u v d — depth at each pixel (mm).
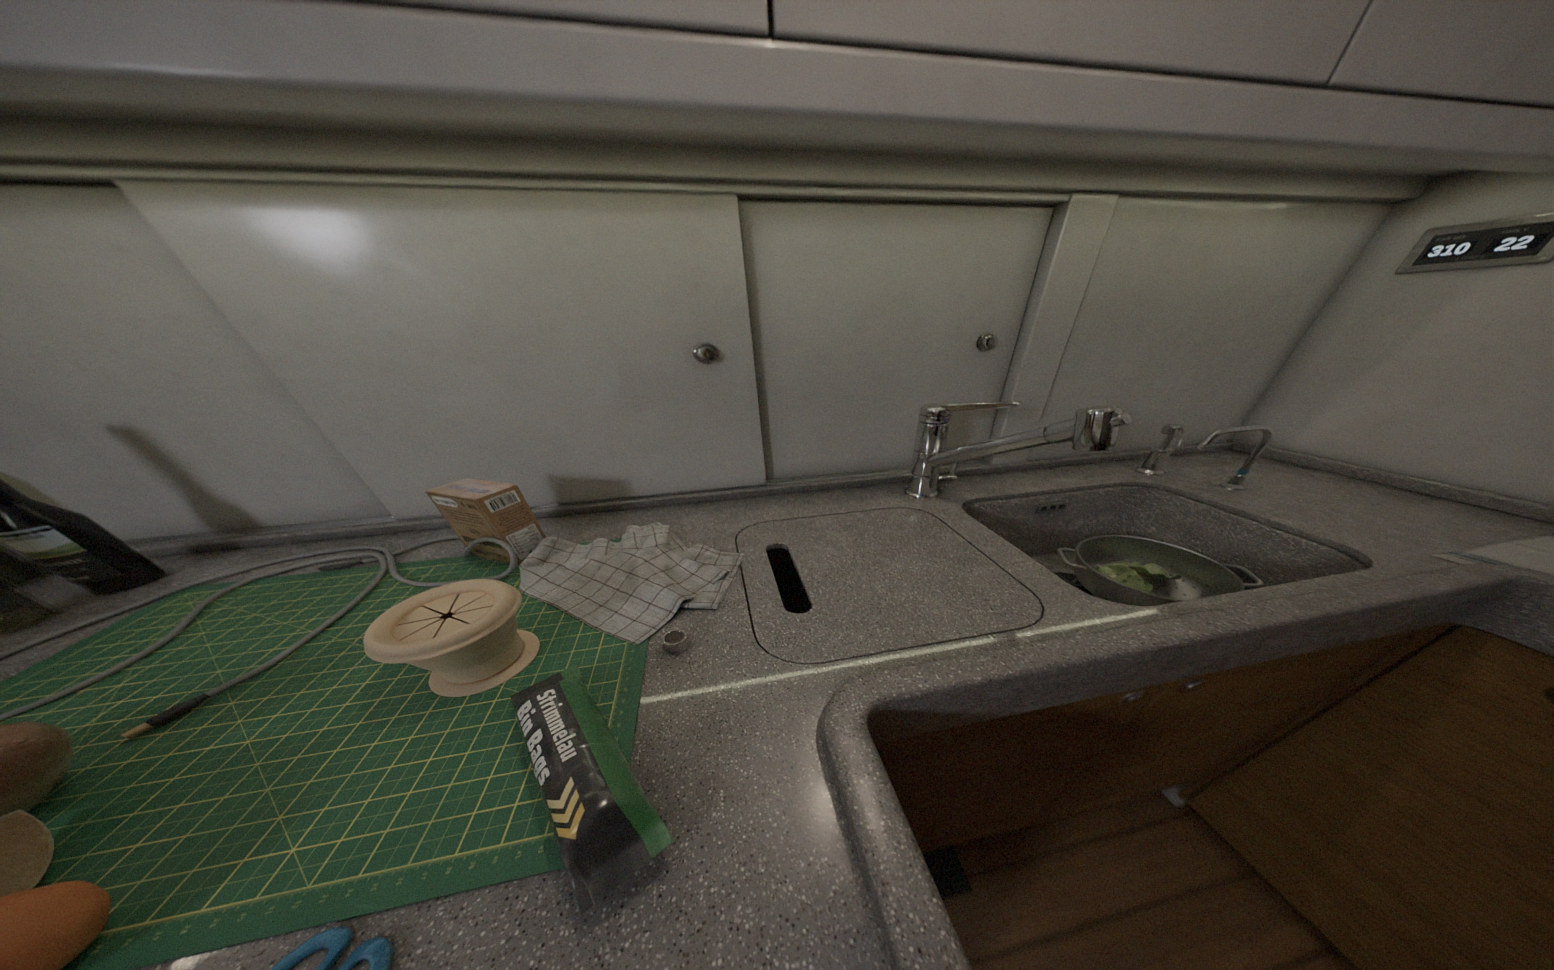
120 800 285
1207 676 473
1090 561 773
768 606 466
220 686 366
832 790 280
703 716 336
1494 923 514
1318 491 716
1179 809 919
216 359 513
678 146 451
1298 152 451
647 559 512
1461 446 662
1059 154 508
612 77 305
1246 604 412
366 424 572
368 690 368
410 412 574
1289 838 708
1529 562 503
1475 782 509
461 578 531
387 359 531
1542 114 459
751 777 290
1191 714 552
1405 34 388
